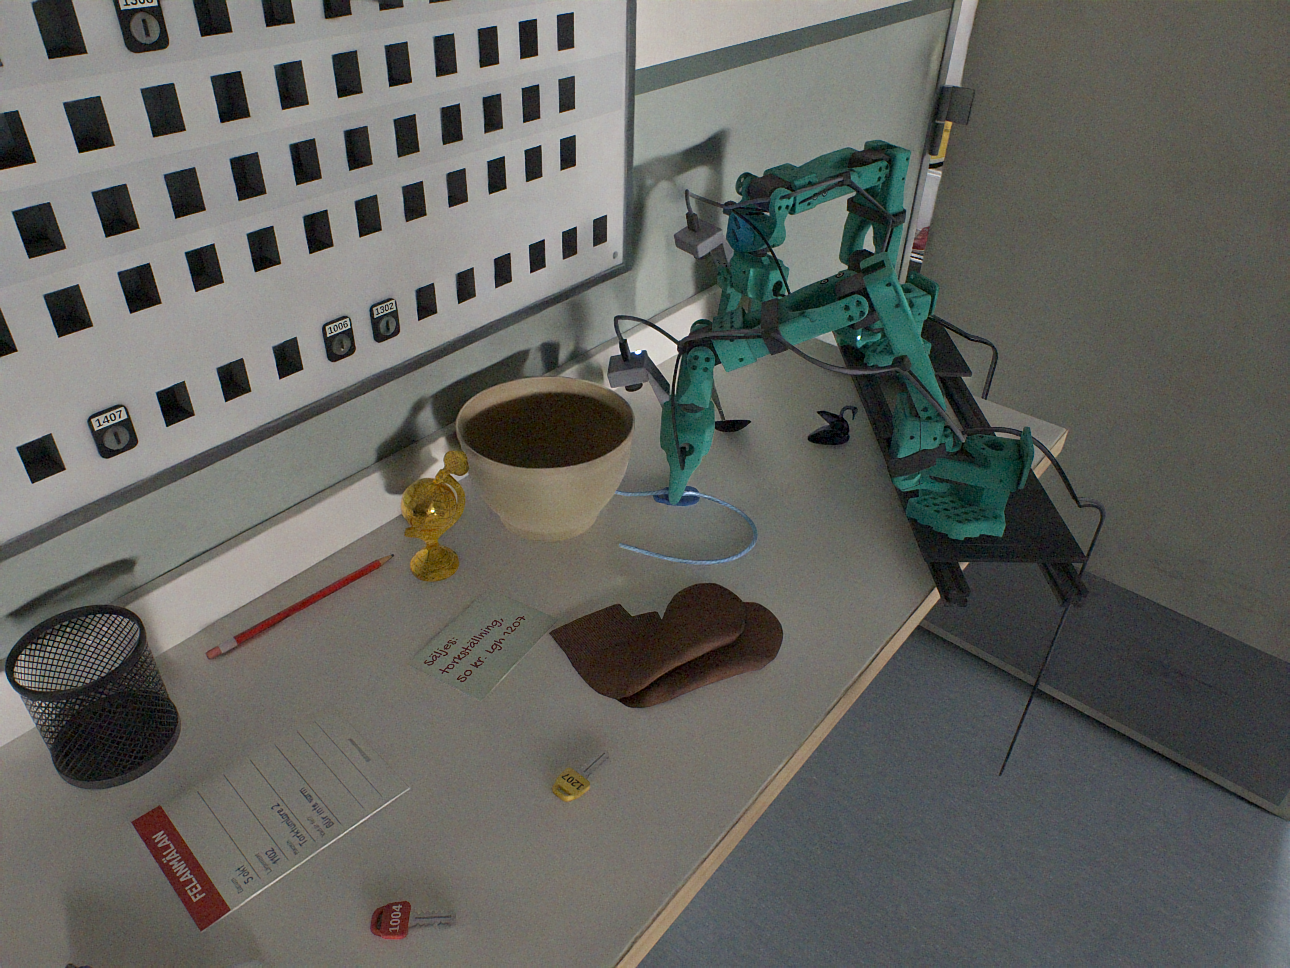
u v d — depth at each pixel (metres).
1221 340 1.431
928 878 1.596
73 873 0.598
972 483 0.863
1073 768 1.791
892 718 1.875
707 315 1.206
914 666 1.991
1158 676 1.746
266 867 0.604
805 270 1.408
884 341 1.140
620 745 0.693
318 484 0.829
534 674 0.746
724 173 1.138
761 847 1.634
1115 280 1.494
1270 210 1.318
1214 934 1.533
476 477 0.828
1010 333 1.648
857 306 0.771
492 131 0.770
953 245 1.647
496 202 0.804
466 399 0.936
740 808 0.653
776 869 1.601
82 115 0.567
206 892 0.589
